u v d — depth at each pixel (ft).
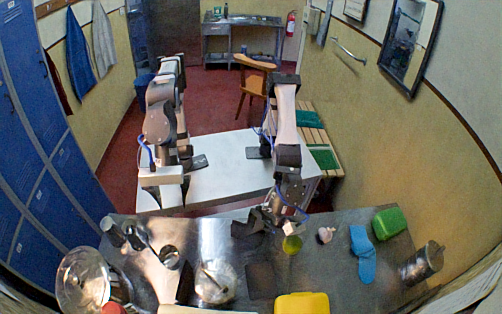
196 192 2.677
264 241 2.242
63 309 0.907
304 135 5.870
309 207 5.962
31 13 1.426
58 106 2.723
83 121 5.084
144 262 1.938
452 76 1.633
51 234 2.412
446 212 1.836
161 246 2.094
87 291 1.076
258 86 7.705
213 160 3.077
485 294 0.277
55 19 2.930
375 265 1.990
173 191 2.656
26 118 1.878
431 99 2.130
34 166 2.123
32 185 2.051
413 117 2.581
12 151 1.585
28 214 1.880
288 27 11.070
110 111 6.802
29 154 1.996
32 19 1.503
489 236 0.976
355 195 4.455
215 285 1.560
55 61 3.383
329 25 5.235
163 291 1.763
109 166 6.466
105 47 5.610
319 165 5.058
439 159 2.040
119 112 7.559
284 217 1.934
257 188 2.786
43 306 1.672
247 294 1.835
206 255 2.087
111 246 1.984
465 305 0.391
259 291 1.829
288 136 1.857
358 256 2.104
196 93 9.944
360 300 1.740
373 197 3.746
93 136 5.716
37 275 1.791
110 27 5.604
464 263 1.314
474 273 0.806
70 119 4.407
